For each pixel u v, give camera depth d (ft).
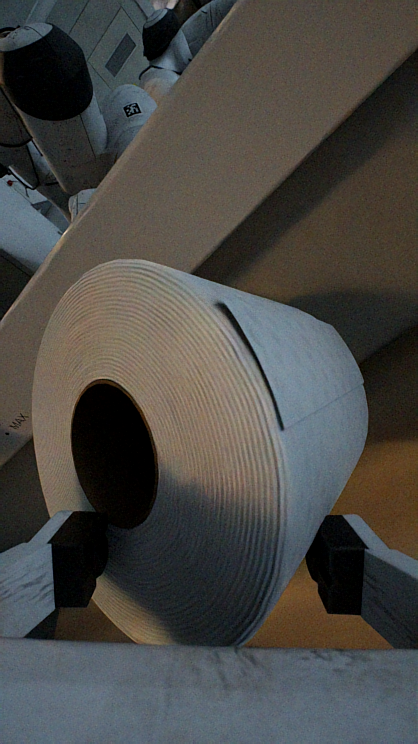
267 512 0.172
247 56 0.386
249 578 0.182
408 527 0.579
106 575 0.290
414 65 0.498
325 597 0.232
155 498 0.238
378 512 0.630
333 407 0.266
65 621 1.169
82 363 0.299
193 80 0.394
